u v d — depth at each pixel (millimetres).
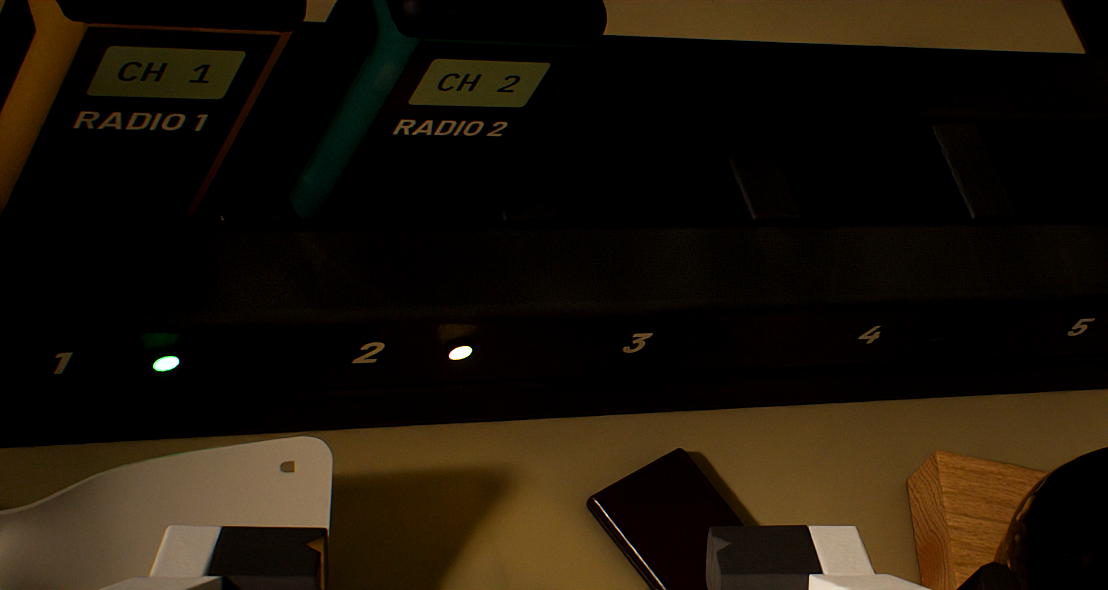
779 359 821
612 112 806
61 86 648
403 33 678
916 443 872
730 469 828
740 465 831
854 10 977
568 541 783
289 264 715
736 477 827
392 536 755
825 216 877
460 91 704
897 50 883
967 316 841
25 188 677
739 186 814
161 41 646
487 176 742
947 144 869
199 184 700
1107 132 920
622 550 788
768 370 829
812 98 850
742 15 947
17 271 675
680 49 834
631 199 840
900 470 862
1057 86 912
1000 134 896
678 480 807
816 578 253
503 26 687
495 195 765
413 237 741
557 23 695
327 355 727
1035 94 904
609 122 808
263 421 745
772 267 800
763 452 838
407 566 752
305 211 730
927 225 843
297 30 763
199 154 689
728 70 839
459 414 780
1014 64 908
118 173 684
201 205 723
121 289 686
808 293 801
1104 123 916
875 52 877
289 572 250
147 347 693
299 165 724
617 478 805
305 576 249
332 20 705
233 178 723
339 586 738
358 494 758
